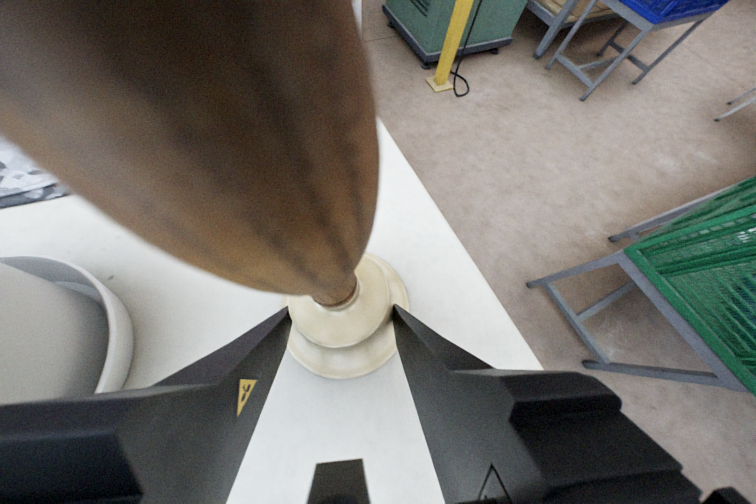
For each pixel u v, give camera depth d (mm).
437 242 169
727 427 856
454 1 1227
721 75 1817
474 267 165
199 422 54
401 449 121
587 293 1012
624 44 1871
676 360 934
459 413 65
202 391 55
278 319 98
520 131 1370
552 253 1073
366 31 1625
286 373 130
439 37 1361
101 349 116
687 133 1501
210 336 134
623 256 632
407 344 101
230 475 69
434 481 118
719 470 802
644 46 1886
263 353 84
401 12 1484
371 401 128
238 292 144
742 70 1876
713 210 569
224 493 67
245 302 142
